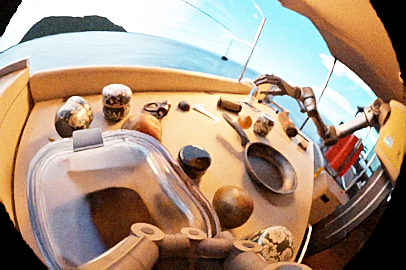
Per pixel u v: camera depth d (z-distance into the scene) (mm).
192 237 51
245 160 328
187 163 229
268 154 402
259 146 402
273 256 76
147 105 429
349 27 281
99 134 146
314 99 396
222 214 154
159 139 278
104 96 269
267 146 404
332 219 273
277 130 674
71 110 175
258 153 399
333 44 722
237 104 641
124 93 294
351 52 512
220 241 51
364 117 247
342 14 242
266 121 493
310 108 395
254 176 276
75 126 179
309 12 580
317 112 379
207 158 254
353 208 169
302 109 422
